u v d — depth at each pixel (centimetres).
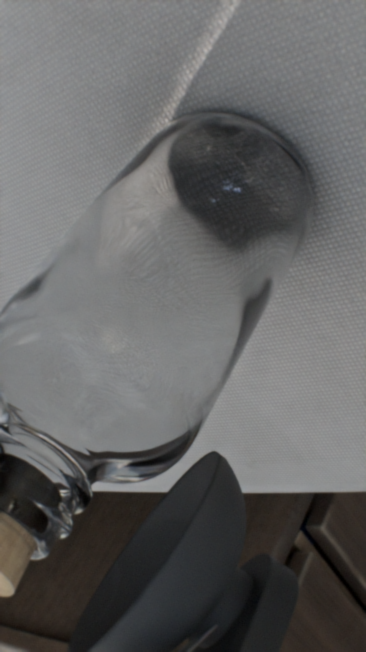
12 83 17.7
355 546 63.4
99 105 17.1
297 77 14.5
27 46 16.7
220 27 14.4
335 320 18.7
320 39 13.7
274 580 11.3
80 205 19.7
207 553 10.2
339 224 16.6
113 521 72.0
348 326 18.7
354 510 63.9
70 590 67.2
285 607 11.0
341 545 61.8
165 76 15.8
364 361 19.3
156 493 71.8
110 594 13.1
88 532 72.7
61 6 15.5
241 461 25.0
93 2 15.1
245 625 10.7
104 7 15.1
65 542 73.5
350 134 14.9
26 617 67.4
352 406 20.7
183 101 16.0
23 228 21.4
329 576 60.0
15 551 10.7
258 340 20.4
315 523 60.8
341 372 19.9
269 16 13.8
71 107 17.5
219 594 10.7
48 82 17.2
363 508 65.1
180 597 10.0
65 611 65.3
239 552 11.0
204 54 15.0
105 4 15.0
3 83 17.8
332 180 15.9
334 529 61.3
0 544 10.5
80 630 12.3
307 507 61.7
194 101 15.9
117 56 15.9
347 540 62.6
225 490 10.9
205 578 10.2
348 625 61.3
